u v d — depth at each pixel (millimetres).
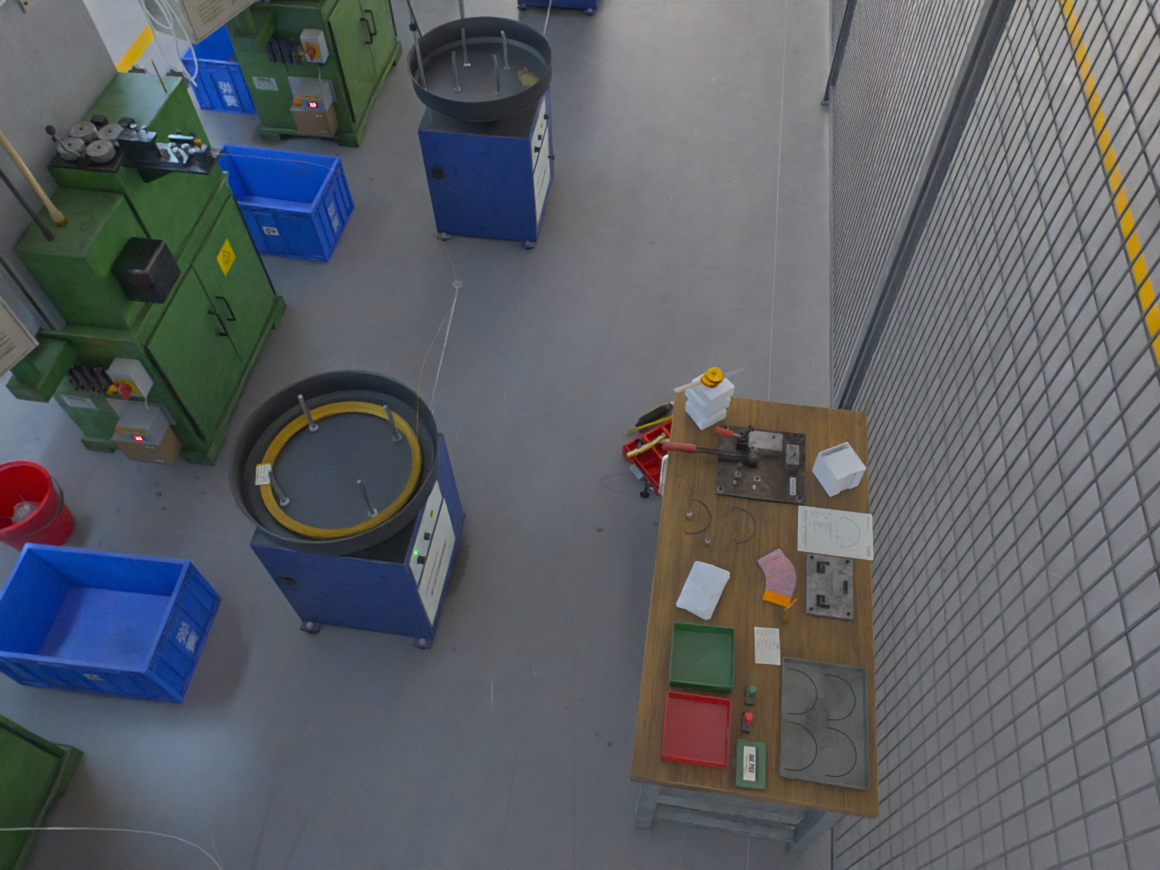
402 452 2828
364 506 2718
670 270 4263
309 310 4146
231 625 3275
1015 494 3545
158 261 2953
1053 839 2833
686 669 2335
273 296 4023
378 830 2873
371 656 3201
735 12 5494
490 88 3895
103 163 2876
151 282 2933
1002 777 2941
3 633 3022
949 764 2966
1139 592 3303
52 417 3818
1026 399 3807
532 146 3930
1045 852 2812
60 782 2915
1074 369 1488
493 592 3336
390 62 5119
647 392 3854
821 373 3900
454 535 3305
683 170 4669
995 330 4026
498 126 3902
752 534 2560
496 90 3887
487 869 2805
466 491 3585
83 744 3039
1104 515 1332
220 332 3598
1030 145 1808
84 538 3486
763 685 2312
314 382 2884
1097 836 2837
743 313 4103
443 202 4225
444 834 2864
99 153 2848
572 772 2967
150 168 2878
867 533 2557
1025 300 4126
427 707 3095
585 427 3754
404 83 5126
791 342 4002
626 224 4445
